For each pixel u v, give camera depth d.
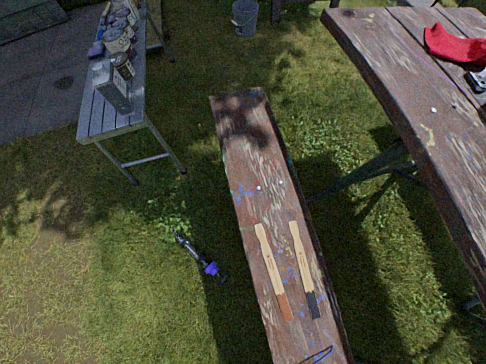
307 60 1.405
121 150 1.129
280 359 0.435
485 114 0.347
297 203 0.588
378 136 1.163
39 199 1.029
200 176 1.061
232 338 0.804
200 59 1.438
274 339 0.454
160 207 1.012
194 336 0.788
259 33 1.570
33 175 1.077
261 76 1.333
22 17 1.504
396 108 0.353
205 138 1.162
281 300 0.487
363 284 0.867
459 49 0.403
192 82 1.318
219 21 1.643
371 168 0.514
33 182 1.059
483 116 0.346
